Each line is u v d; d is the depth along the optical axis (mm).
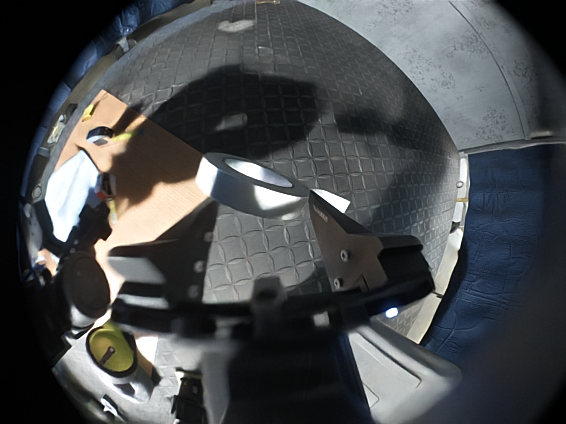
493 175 428
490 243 372
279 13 222
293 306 53
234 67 227
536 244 205
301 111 303
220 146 249
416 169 464
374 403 154
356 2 191
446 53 248
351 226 91
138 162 180
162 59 135
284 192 96
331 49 316
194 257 75
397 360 190
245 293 286
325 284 352
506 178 366
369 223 389
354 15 265
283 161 299
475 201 489
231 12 157
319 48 301
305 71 295
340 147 346
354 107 356
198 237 80
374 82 385
